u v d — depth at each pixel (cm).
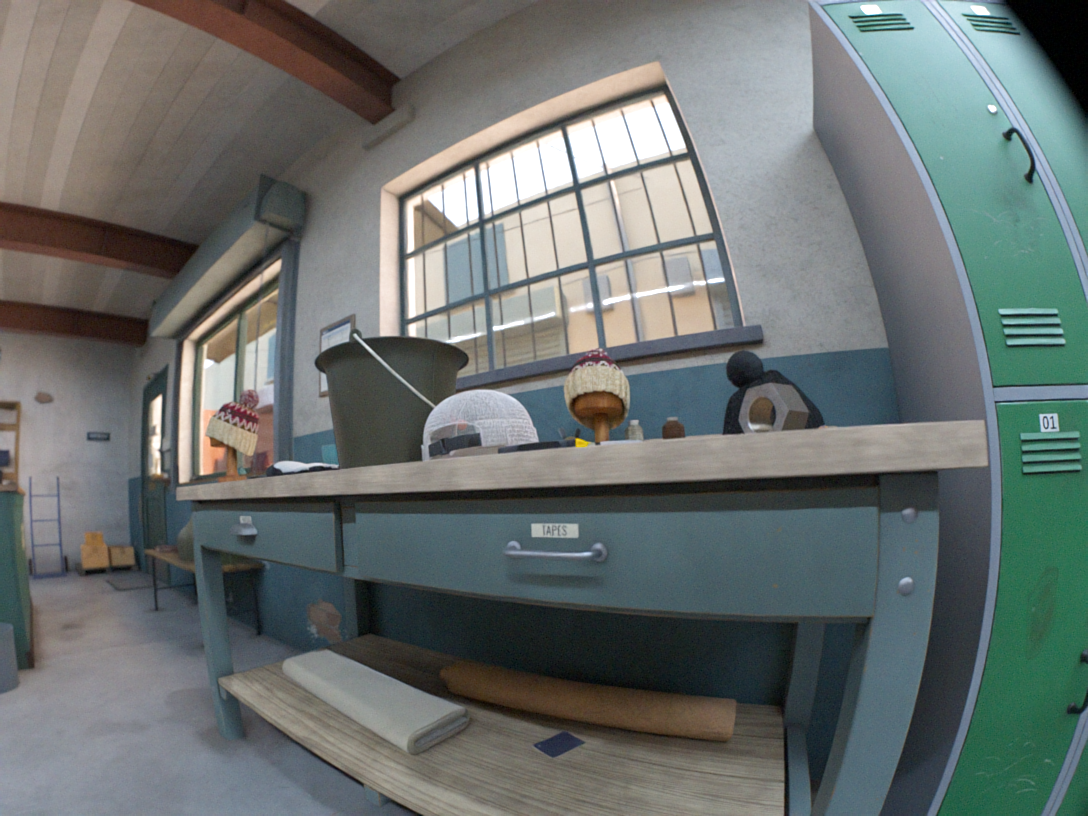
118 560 417.8
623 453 41.8
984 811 22.1
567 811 61.7
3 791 64.3
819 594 31.6
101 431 450.4
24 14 60.5
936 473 24.4
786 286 82.1
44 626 207.0
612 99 114.6
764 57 70.1
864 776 25.9
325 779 104.8
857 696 28.5
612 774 70.7
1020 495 27.2
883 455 25.8
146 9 90.3
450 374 83.8
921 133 28.9
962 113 21.5
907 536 26.3
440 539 60.9
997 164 20.3
